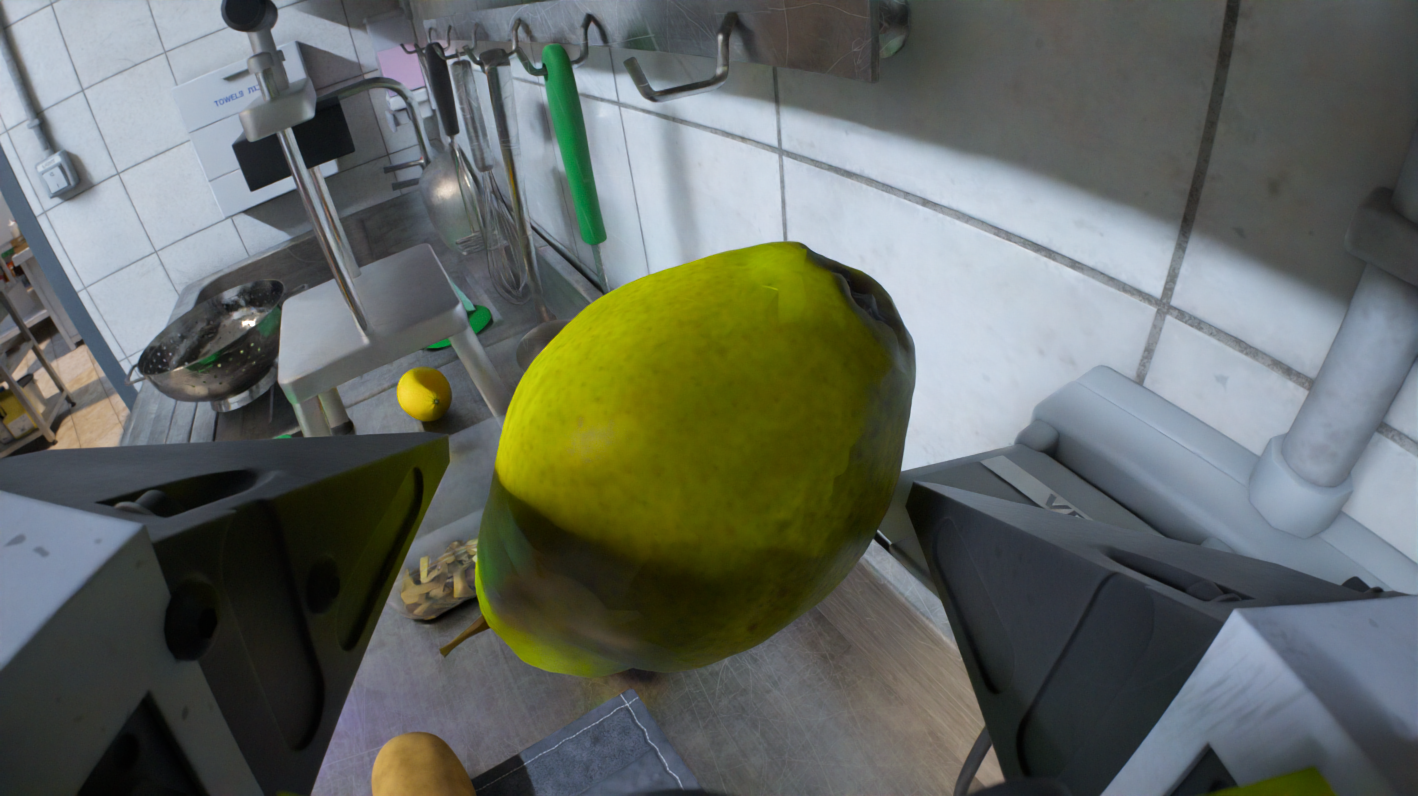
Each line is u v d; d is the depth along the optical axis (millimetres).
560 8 351
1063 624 61
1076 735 56
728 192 367
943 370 274
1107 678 54
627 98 426
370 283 556
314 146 407
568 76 323
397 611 475
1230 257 145
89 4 795
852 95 246
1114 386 187
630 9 281
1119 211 170
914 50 208
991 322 237
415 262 579
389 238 1158
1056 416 180
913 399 301
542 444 73
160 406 795
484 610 104
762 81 292
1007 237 213
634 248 540
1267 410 151
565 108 333
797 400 71
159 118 1002
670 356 71
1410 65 84
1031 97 178
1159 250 164
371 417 688
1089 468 174
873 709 384
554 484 72
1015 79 180
